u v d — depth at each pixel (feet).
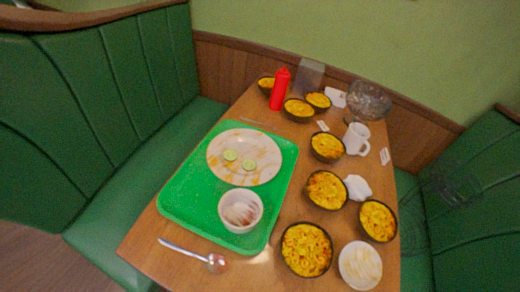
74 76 1.652
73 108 1.744
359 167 2.263
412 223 2.914
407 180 3.599
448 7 1.934
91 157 2.143
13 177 1.385
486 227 1.892
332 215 1.775
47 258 2.654
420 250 2.585
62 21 1.424
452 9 1.932
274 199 1.760
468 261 1.913
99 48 1.828
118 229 2.099
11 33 1.259
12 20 1.221
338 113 2.985
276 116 2.642
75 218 2.027
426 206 3.109
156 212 1.500
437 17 2.048
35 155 1.478
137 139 2.923
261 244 1.437
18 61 1.272
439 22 2.075
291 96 3.069
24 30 1.269
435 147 3.314
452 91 2.577
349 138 2.250
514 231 1.682
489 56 2.080
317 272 1.246
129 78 2.443
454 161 2.837
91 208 2.167
